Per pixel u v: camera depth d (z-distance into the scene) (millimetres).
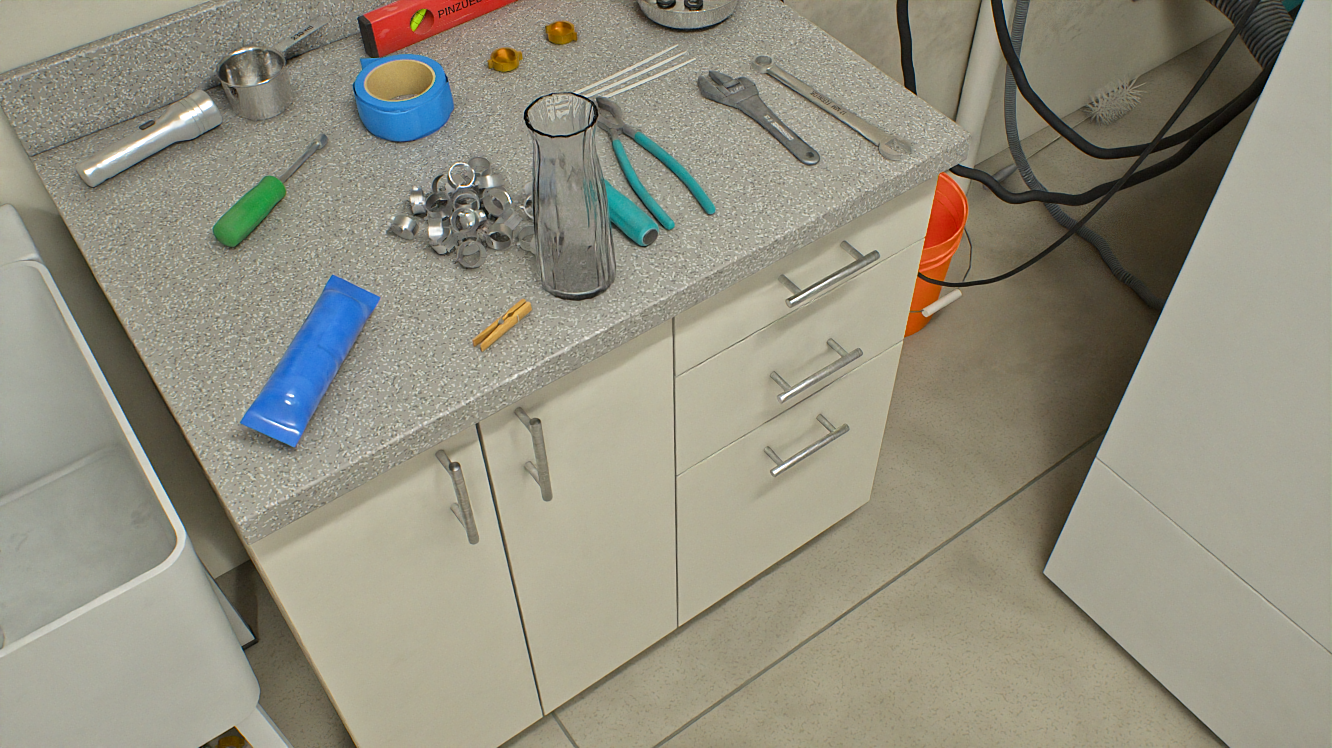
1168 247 2519
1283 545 1484
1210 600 1647
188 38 1356
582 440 1315
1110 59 2776
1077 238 2541
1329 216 1216
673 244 1225
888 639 1924
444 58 1448
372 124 1334
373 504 1160
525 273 1200
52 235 1433
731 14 1503
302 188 1292
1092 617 1905
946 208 2305
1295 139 1207
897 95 1387
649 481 1468
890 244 1456
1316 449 1370
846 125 1351
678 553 1650
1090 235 2516
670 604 1743
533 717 1704
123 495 1467
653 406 1361
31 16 1258
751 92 1377
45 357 1384
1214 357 1434
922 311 2241
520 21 1499
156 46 1339
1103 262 2492
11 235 1328
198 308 1174
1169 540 1660
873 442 1818
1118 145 2745
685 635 1934
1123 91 2779
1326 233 1228
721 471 1569
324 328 1082
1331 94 1152
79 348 1261
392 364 1122
